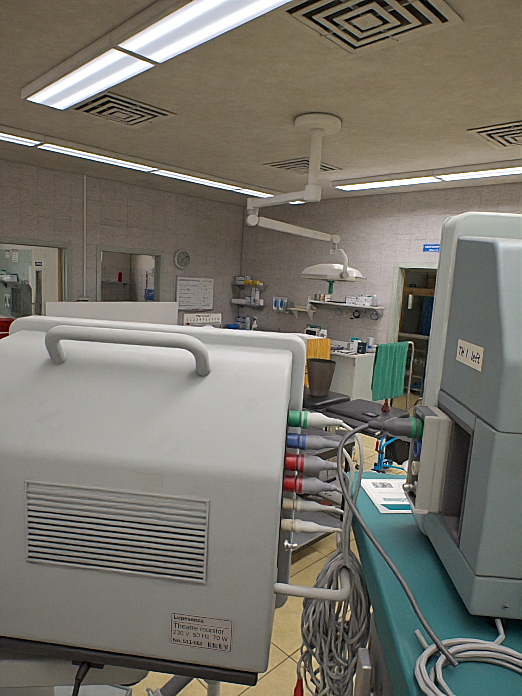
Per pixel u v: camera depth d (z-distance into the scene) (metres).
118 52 2.482
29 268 7.322
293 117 3.529
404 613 0.420
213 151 4.659
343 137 3.950
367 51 2.424
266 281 7.991
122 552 0.526
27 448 0.523
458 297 0.470
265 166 5.168
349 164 4.857
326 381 4.088
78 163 5.582
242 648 0.531
